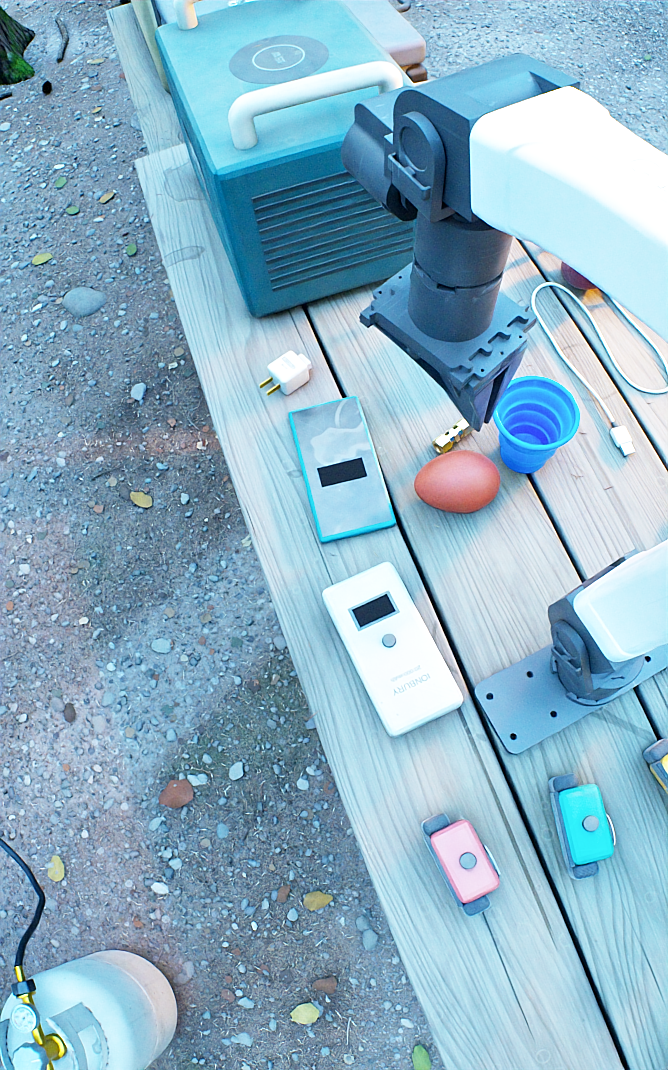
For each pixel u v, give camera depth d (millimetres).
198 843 1310
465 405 530
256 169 593
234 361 768
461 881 514
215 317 796
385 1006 1170
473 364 460
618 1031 489
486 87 295
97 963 1044
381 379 747
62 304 1885
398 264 768
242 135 576
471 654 626
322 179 626
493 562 659
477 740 596
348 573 663
